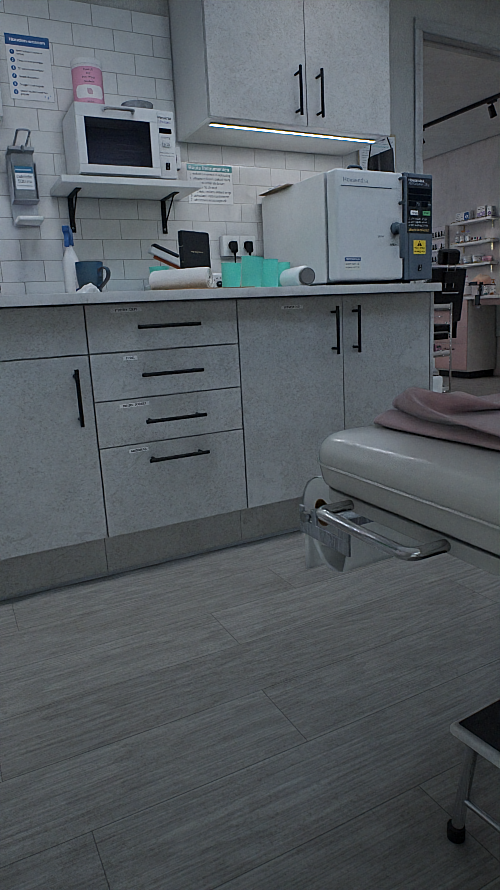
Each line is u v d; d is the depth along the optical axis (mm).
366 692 1279
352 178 2054
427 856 881
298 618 1608
